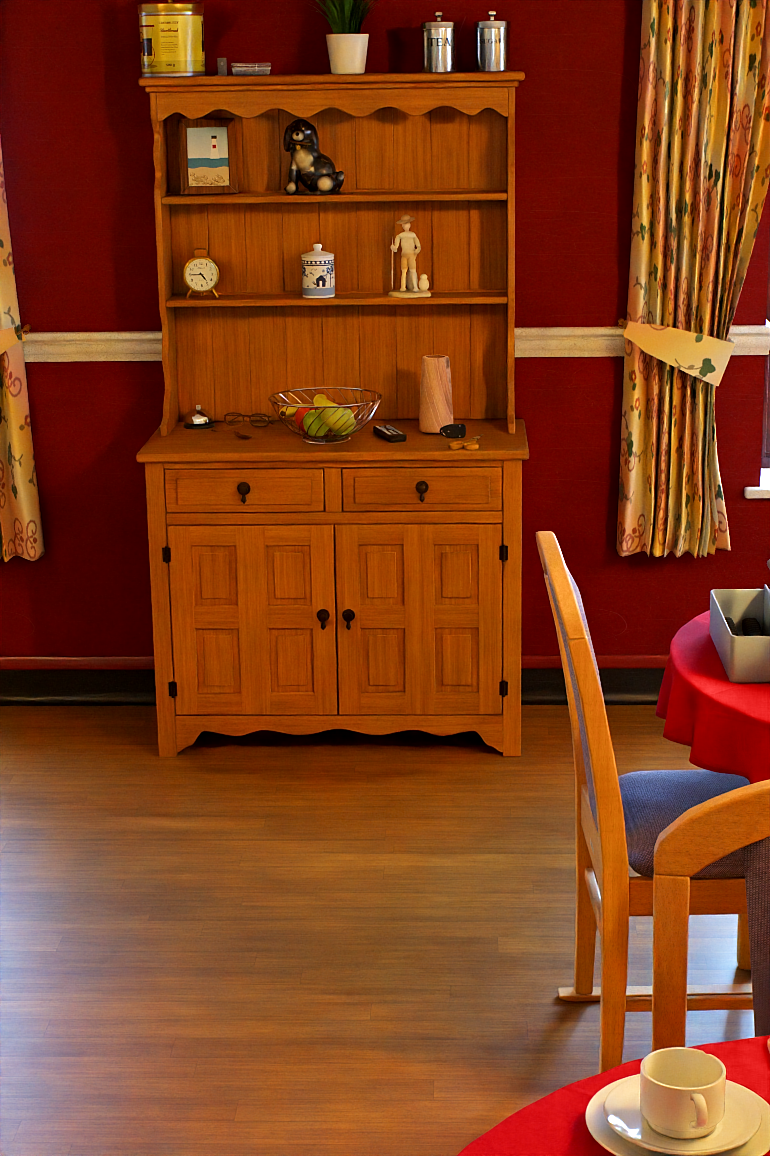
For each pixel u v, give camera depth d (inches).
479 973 155.32
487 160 203.23
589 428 211.75
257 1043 144.87
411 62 202.44
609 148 203.92
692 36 196.90
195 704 202.75
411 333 208.27
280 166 204.32
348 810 189.24
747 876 89.28
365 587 199.05
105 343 210.93
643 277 202.29
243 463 195.92
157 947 160.76
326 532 197.37
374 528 197.09
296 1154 130.16
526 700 219.52
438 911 166.66
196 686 202.24
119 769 201.12
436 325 207.94
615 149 203.92
